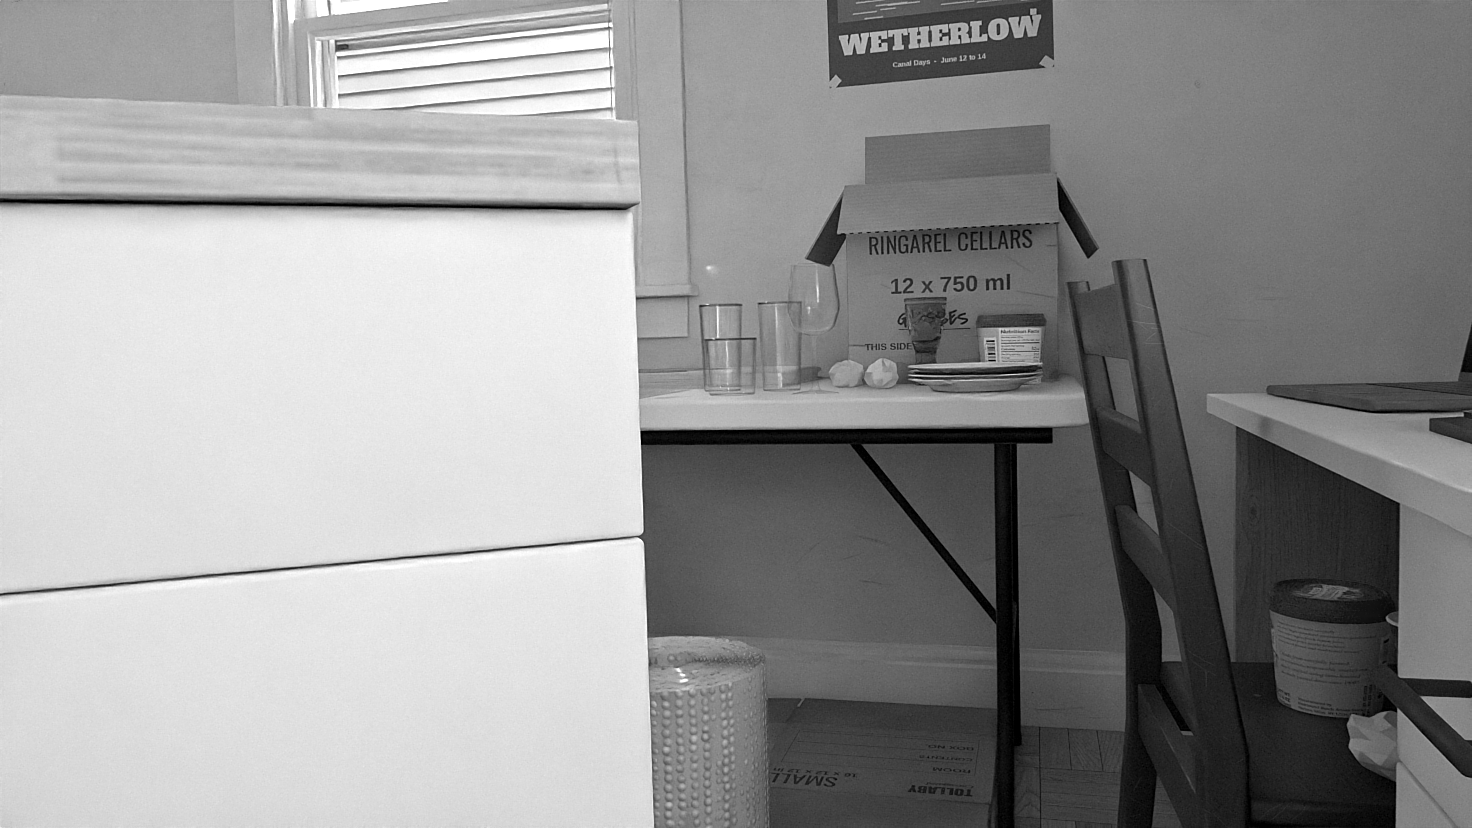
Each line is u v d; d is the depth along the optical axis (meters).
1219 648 0.869
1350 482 1.364
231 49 2.740
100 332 0.450
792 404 1.589
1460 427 0.793
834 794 1.855
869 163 2.228
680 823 1.346
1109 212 2.241
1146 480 0.961
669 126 2.444
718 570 2.507
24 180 0.427
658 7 2.432
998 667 1.651
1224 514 2.224
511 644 0.515
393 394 0.491
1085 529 2.295
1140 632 1.245
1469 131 2.067
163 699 0.464
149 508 0.459
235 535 0.471
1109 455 1.238
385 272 0.487
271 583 0.477
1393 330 2.123
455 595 0.505
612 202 0.509
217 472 0.467
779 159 2.407
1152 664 1.245
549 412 0.516
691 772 1.345
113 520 0.455
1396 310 2.119
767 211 2.421
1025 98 2.267
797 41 2.379
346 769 0.492
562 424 0.518
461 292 0.499
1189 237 2.205
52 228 0.442
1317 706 1.065
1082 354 1.238
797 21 2.376
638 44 2.450
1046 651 2.328
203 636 0.469
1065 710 2.313
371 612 0.492
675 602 2.539
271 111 0.456
